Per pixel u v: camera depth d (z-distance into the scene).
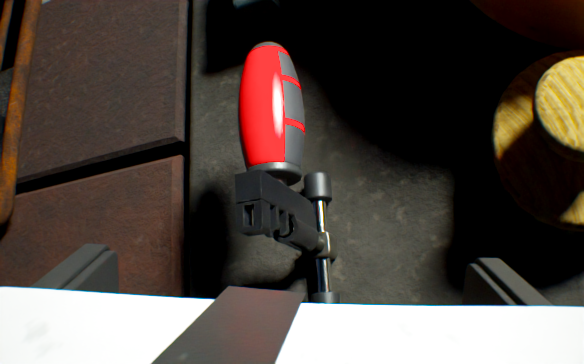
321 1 0.398
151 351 0.051
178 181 0.415
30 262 0.452
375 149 0.351
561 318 0.061
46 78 0.508
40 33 0.534
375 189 0.344
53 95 0.497
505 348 0.053
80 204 0.445
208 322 0.054
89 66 0.486
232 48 0.419
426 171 0.334
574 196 0.258
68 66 0.499
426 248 0.322
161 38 0.458
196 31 0.439
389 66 0.363
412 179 0.336
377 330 0.058
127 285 0.404
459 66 0.343
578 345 0.054
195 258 0.382
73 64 0.497
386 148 0.348
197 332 0.051
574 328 0.058
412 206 0.332
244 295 0.065
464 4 0.353
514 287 0.108
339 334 0.057
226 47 0.421
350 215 0.346
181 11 0.460
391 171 0.343
